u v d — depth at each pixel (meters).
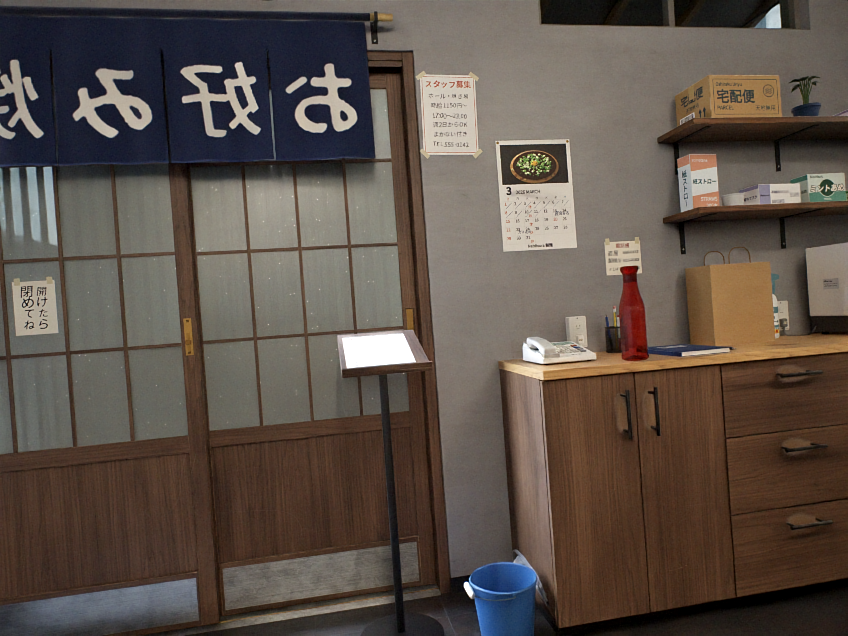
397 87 2.190
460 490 2.143
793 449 1.842
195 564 2.025
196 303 2.038
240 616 2.075
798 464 1.894
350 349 1.868
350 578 2.151
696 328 2.206
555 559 1.747
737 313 2.132
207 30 1.925
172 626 2.000
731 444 1.852
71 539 1.957
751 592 1.862
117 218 1.976
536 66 2.203
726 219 2.310
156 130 1.893
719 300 2.117
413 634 1.846
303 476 2.136
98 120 1.861
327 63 1.990
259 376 2.099
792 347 1.884
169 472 2.012
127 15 1.881
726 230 2.339
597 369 1.758
